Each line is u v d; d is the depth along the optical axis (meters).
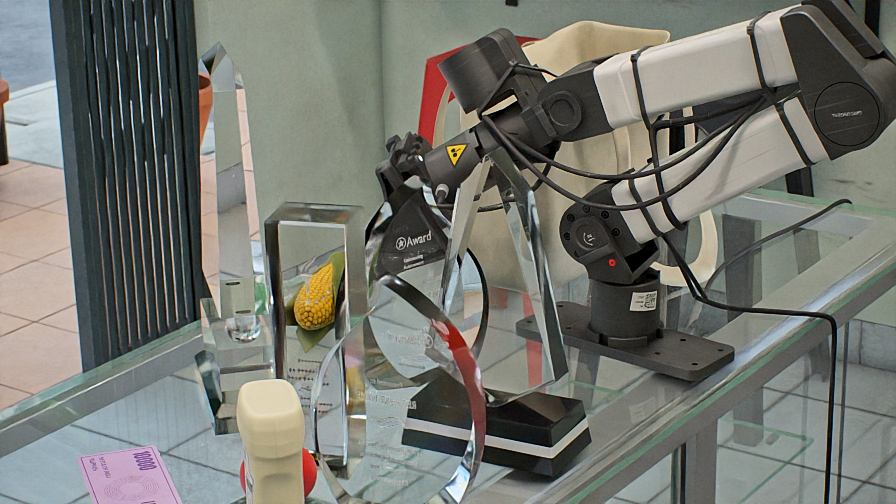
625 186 1.716
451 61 1.753
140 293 4.185
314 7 4.430
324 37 4.480
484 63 1.750
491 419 1.561
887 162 4.006
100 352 4.105
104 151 4.024
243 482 1.484
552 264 1.919
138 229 4.177
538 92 1.757
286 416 1.312
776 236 2.066
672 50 1.667
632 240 1.726
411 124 4.686
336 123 4.574
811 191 3.965
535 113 1.715
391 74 4.676
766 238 2.052
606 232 1.727
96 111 3.979
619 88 1.688
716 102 3.698
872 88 1.576
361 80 4.625
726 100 3.695
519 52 1.763
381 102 4.706
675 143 4.095
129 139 4.074
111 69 3.994
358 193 4.693
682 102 1.675
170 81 4.153
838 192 4.090
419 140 1.817
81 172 3.966
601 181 1.975
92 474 1.567
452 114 4.607
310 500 1.513
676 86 1.672
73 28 3.877
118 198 4.084
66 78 3.895
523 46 2.082
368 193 4.727
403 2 4.594
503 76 1.737
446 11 4.531
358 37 4.586
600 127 1.705
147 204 4.187
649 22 4.231
